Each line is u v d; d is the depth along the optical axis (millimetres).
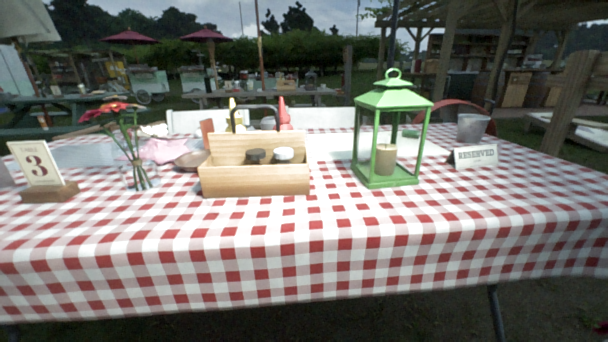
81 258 359
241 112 1369
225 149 533
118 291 394
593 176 569
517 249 445
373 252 408
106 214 450
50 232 395
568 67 1736
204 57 12547
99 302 400
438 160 693
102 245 365
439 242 412
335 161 697
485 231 413
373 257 414
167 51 12531
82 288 386
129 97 10190
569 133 1810
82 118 453
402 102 469
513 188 525
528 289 1098
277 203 481
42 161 476
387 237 398
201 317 1000
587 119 4743
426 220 412
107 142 927
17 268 353
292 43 12475
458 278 460
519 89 5957
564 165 636
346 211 447
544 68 5755
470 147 640
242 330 948
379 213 436
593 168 2409
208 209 463
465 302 1046
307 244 389
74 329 949
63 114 3367
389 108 466
